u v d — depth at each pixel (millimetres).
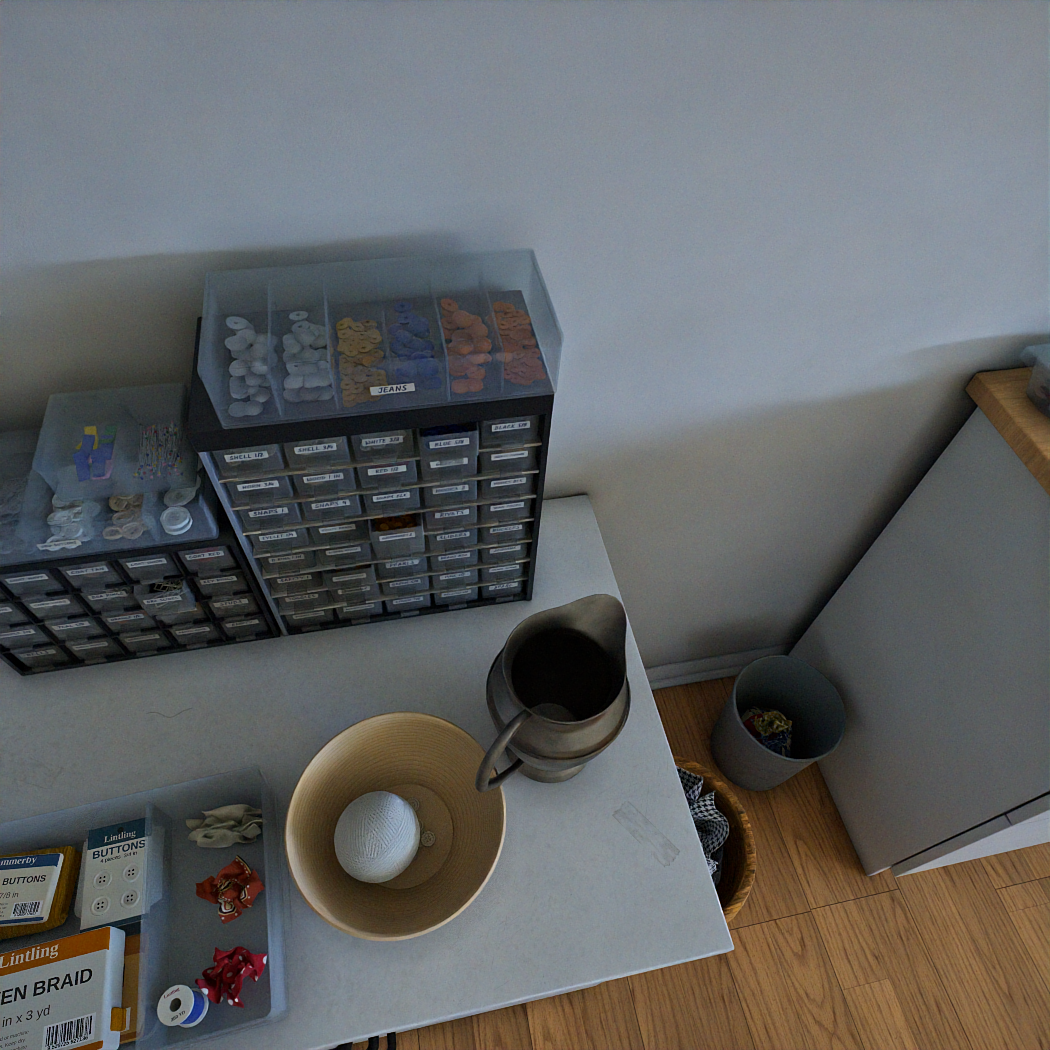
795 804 1526
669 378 892
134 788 774
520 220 681
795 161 689
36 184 573
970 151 718
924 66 640
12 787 769
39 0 483
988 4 608
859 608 1353
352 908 679
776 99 637
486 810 729
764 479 1111
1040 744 987
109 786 774
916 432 1091
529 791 791
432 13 534
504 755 814
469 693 855
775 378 930
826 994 1326
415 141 605
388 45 545
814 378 946
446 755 768
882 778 1353
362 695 847
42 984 626
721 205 711
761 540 1261
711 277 780
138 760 792
